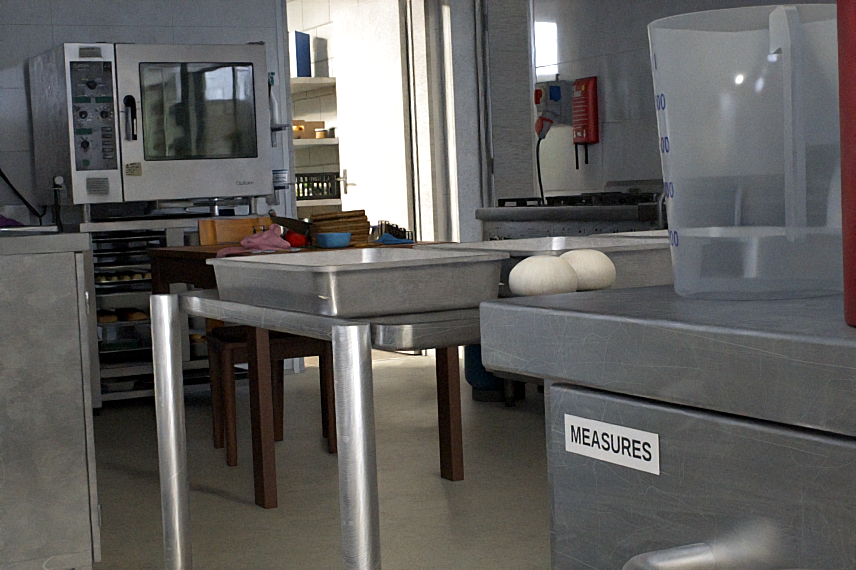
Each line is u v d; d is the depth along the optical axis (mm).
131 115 6374
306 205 9044
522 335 803
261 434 4378
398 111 8201
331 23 9301
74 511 3239
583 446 769
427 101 7980
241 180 6682
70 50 6306
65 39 7077
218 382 5455
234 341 5105
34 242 3175
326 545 3912
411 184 8202
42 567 3213
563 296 845
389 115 8292
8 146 6975
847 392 578
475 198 7978
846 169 610
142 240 6531
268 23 7544
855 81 599
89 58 6345
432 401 6458
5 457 3166
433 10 7969
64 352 3215
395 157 8268
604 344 731
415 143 8120
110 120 6395
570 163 6902
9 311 3157
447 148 8004
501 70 7940
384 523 4140
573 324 755
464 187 7944
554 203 5799
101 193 6392
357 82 8590
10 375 3164
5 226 6662
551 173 7060
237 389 7143
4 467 3166
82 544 3250
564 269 1037
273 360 5541
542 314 782
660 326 687
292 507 4404
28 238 3169
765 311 700
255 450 4432
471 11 7920
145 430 5997
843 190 616
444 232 8058
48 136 6677
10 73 6965
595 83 6649
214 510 4410
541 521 4080
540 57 7075
